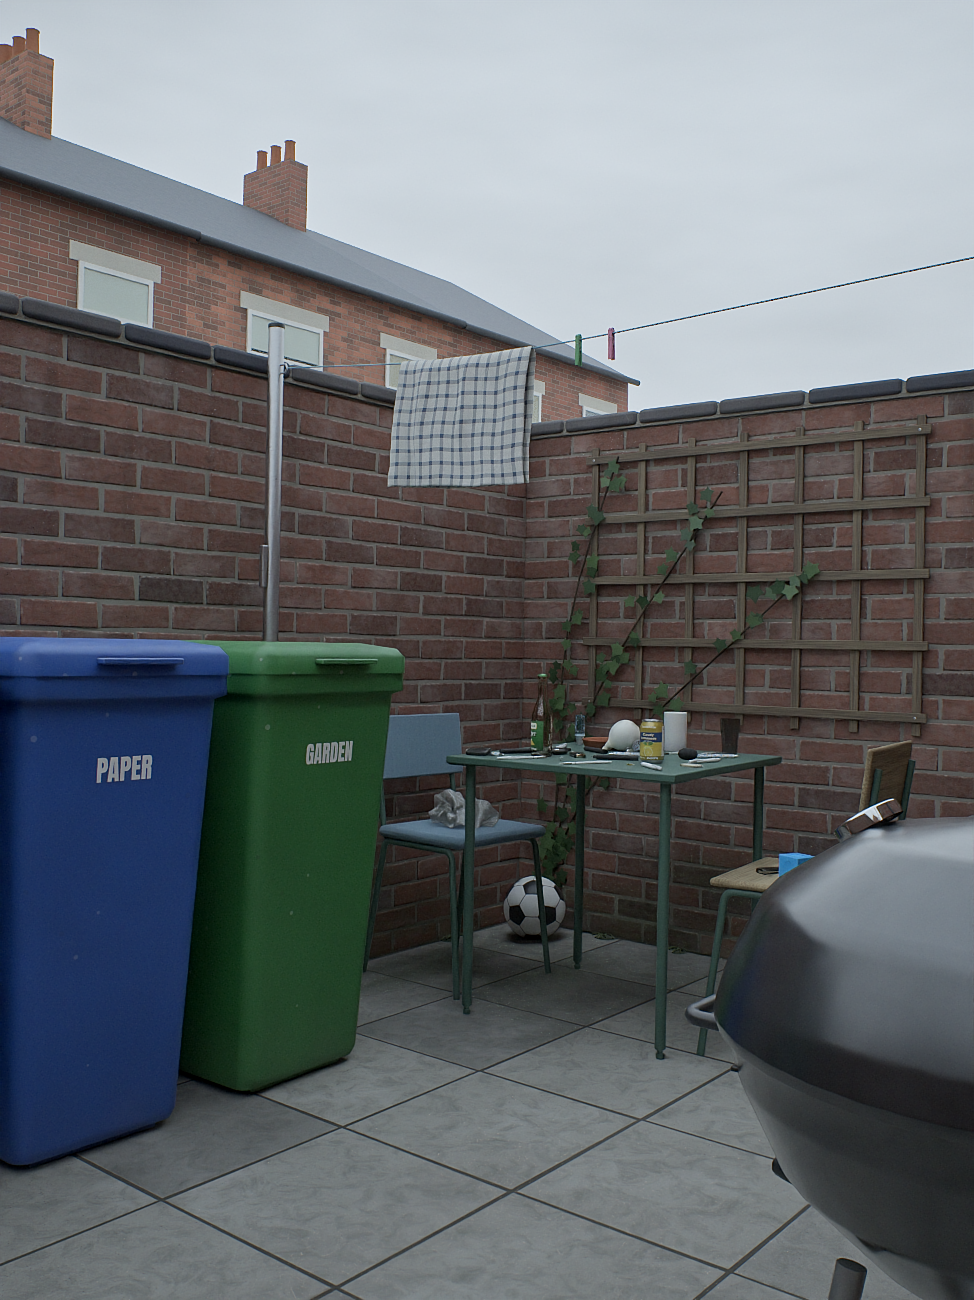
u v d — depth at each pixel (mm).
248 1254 1991
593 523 4294
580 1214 2164
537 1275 1945
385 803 3948
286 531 3597
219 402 3390
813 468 3796
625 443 4243
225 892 2670
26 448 2933
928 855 839
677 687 4103
